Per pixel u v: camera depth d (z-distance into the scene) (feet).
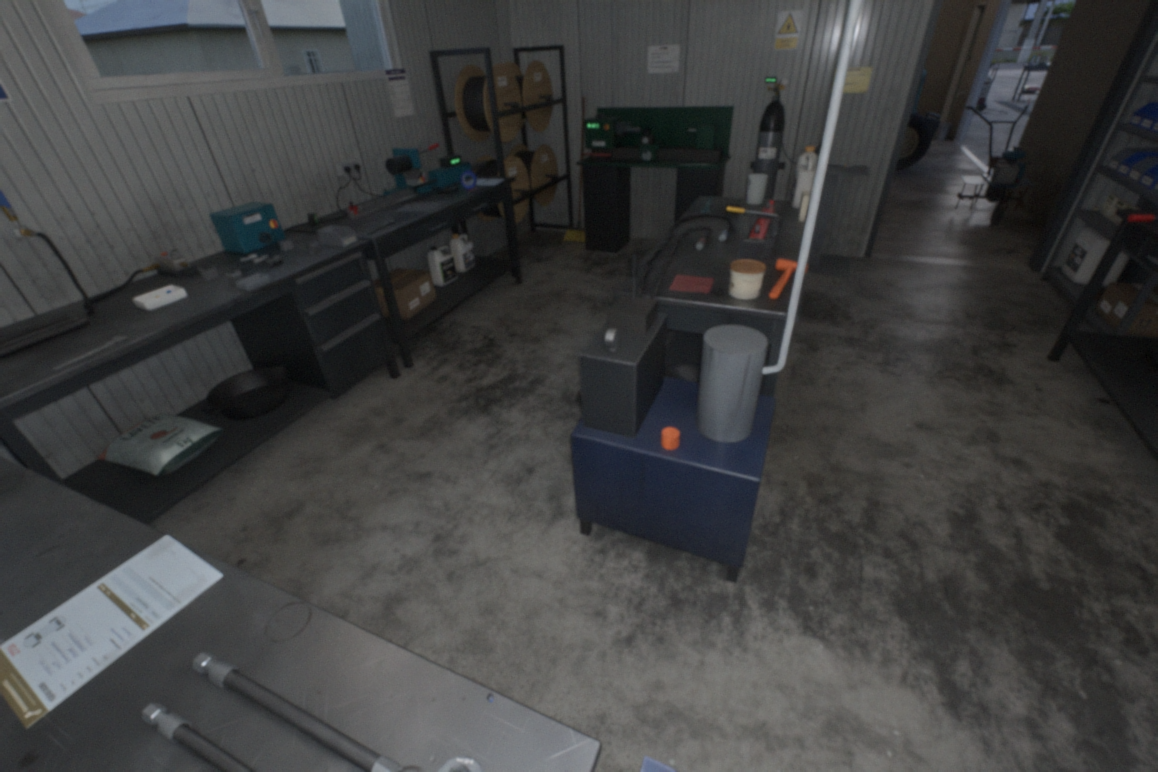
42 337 6.118
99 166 7.240
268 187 9.544
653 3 13.764
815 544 6.567
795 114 13.793
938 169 23.949
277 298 8.235
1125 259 11.326
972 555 6.319
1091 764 4.483
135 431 7.446
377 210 10.751
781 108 13.285
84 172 7.104
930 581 6.048
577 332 11.829
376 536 7.023
